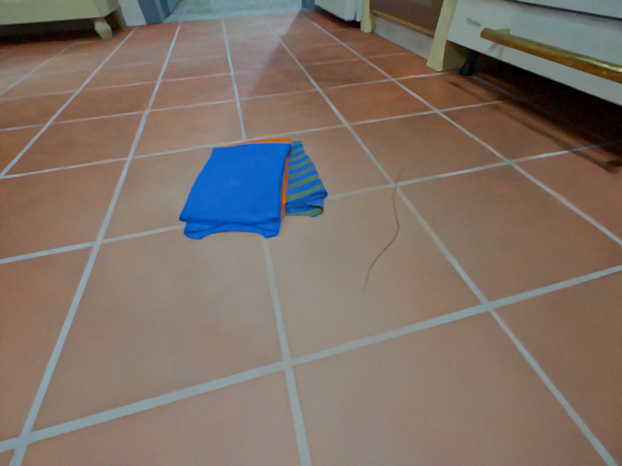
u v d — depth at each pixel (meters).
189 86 0.853
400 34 1.096
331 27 1.391
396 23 1.107
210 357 0.286
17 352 0.295
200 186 0.445
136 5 1.530
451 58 0.859
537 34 0.565
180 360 0.285
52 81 0.925
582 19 0.488
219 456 0.230
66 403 0.260
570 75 0.524
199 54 1.108
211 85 0.853
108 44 1.274
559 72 0.541
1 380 0.276
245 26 1.471
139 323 0.314
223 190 0.436
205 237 0.405
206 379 0.271
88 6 1.217
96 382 0.272
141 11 1.553
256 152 0.503
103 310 0.327
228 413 0.251
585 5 0.476
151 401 0.261
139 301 0.334
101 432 0.244
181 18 1.695
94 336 0.305
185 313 0.321
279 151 0.497
